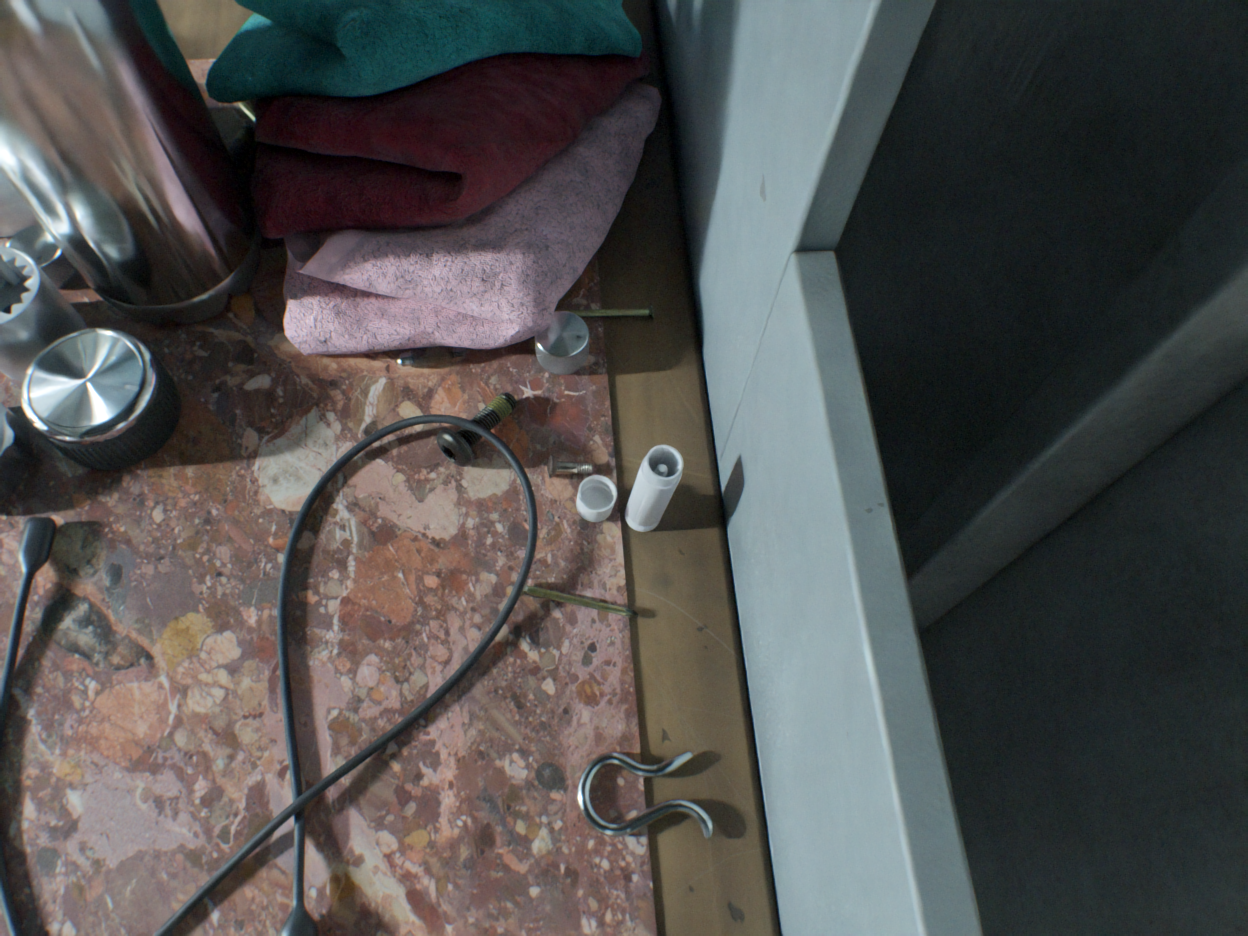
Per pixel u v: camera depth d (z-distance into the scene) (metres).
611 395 0.454
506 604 0.400
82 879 0.358
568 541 0.421
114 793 0.371
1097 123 0.597
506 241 0.433
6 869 0.359
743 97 0.349
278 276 0.472
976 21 0.749
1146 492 0.569
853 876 0.268
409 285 0.425
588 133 0.489
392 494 0.427
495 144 0.424
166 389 0.422
